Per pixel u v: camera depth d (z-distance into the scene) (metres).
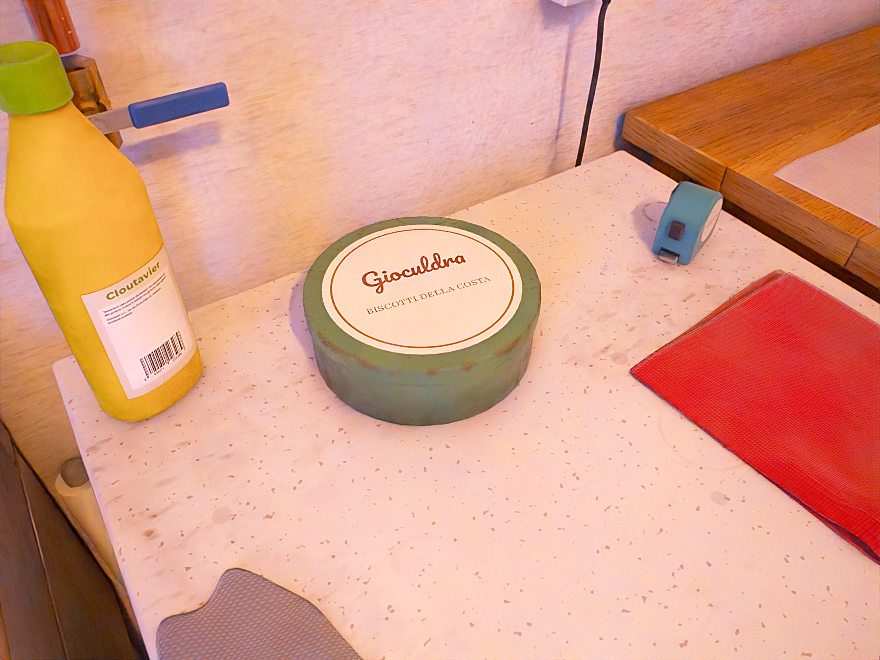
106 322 0.415
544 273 0.602
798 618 0.384
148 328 0.439
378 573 0.402
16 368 0.581
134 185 0.395
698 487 0.445
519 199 0.687
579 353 0.532
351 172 0.654
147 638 0.375
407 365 0.438
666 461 0.460
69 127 0.356
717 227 0.654
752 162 0.722
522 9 0.654
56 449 0.654
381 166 0.670
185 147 0.549
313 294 0.487
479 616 0.384
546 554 0.411
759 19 0.867
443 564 0.406
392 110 0.639
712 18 0.816
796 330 0.546
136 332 0.433
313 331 0.468
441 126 0.683
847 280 0.690
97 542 0.691
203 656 0.363
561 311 0.567
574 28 0.705
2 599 0.391
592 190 0.699
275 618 0.378
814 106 0.816
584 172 0.724
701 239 0.602
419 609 0.386
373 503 0.435
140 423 0.480
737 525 0.425
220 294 0.653
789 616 0.385
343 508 0.433
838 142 0.753
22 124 0.347
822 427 0.476
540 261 0.615
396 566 0.405
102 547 0.698
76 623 0.538
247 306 0.569
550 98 0.745
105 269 0.396
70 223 0.369
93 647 0.559
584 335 0.546
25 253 0.385
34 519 0.554
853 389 0.501
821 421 0.479
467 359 0.442
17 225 0.368
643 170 0.728
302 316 0.561
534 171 0.801
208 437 0.472
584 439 0.472
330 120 0.608
